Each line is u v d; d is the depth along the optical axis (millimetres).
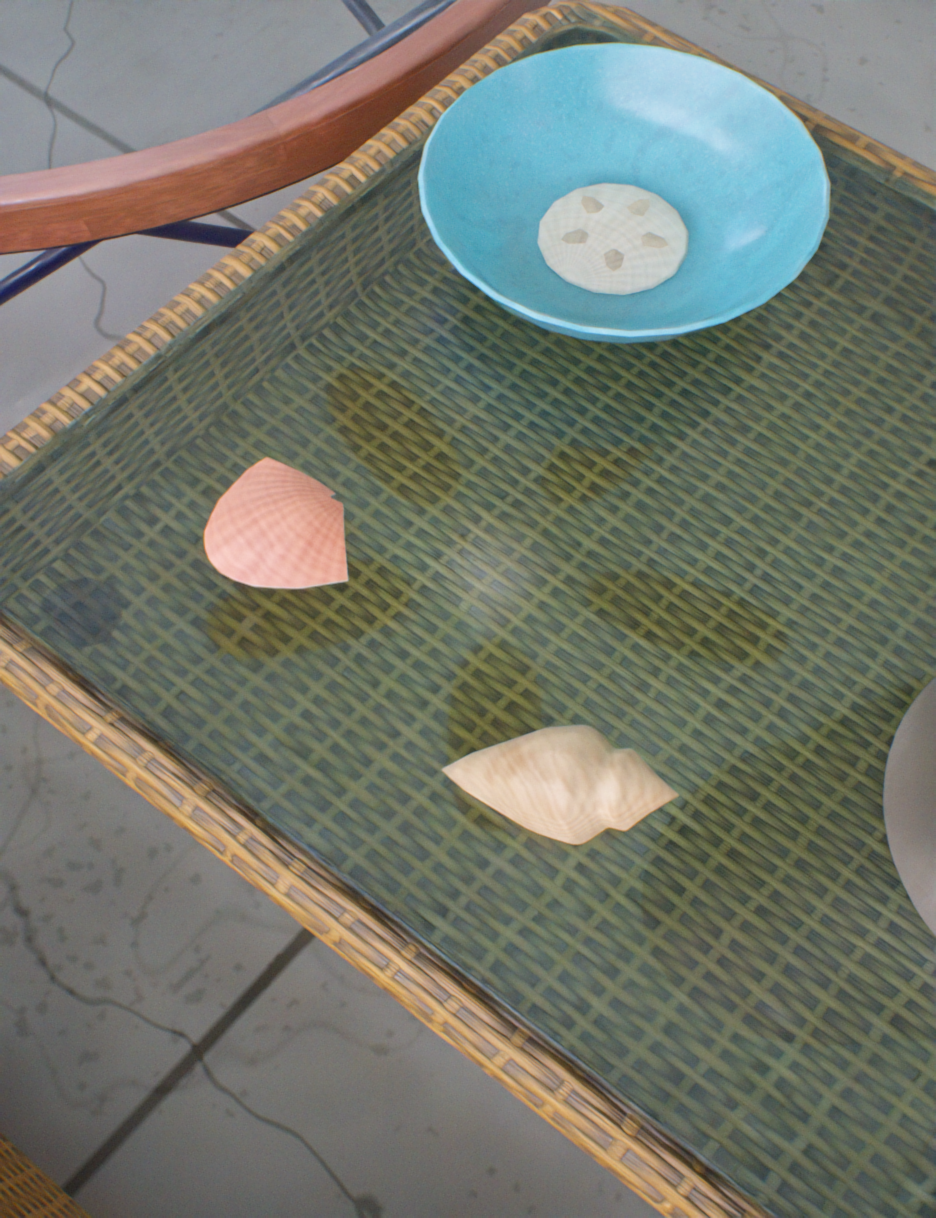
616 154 508
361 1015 796
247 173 585
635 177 508
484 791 391
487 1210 751
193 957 810
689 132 499
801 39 1157
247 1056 785
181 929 817
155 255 1044
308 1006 798
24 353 1002
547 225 491
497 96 481
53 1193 637
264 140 572
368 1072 782
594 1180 758
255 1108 773
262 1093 776
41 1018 793
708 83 484
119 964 807
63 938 813
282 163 591
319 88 583
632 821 377
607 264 479
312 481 446
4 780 857
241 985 803
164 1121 769
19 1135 765
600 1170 761
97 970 805
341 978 805
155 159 564
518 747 387
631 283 480
